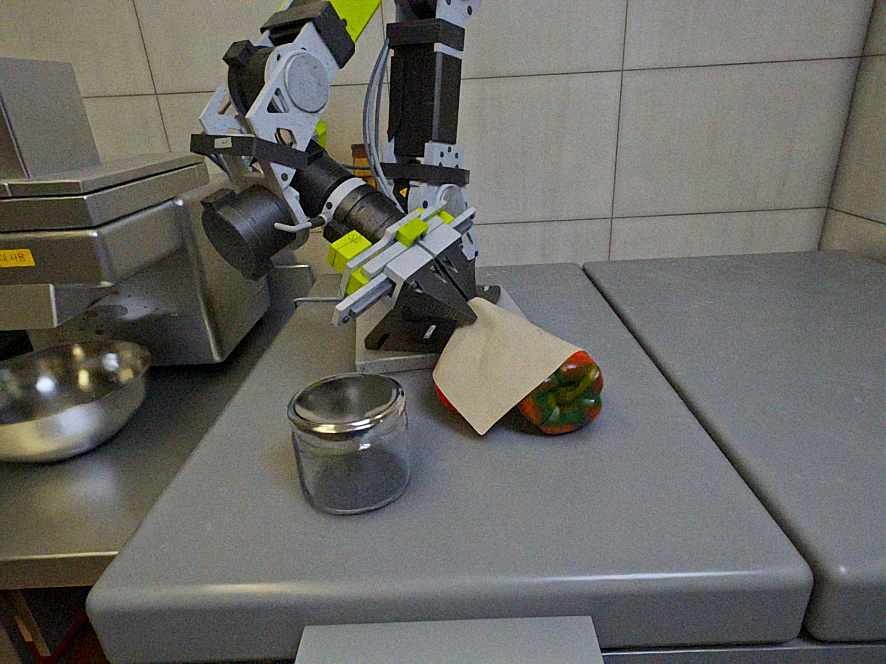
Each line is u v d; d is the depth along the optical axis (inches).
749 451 17.49
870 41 35.85
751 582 13.22
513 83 37.20
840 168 39.04
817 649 14.34
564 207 40.52
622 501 15.63
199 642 13.89
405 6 22.45
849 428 18.38
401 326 25.63
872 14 35.60
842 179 38.88
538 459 17.60
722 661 14.52
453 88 22.57
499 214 40.71
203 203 17.26
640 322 27.47
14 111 22.00
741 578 13.24
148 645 13.93
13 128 21.97
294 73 16.71
